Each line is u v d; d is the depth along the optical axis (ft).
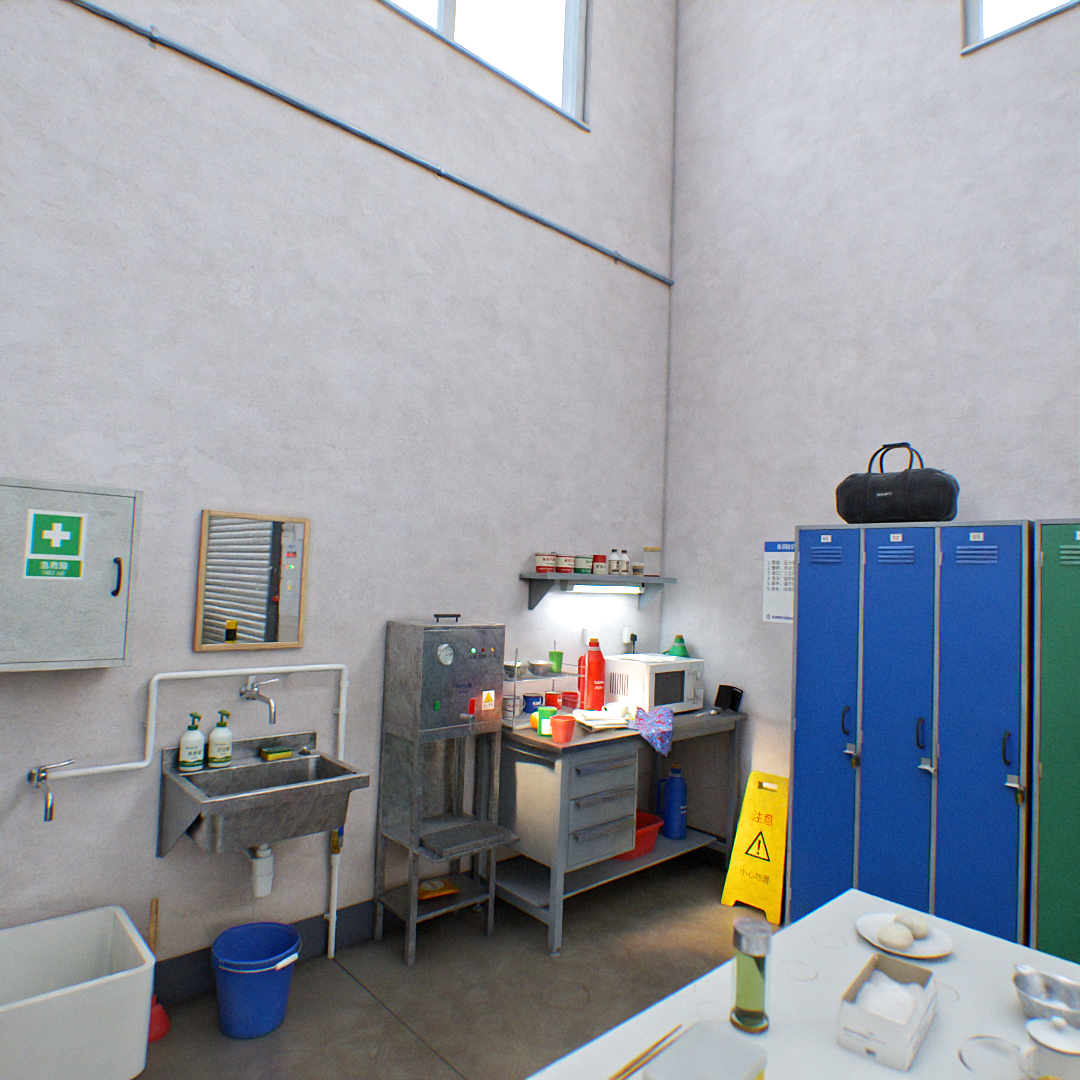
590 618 12.748
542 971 9.079
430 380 10.555
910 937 5.087
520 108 11.824
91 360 7.632
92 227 7.647
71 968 7.257
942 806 8.765
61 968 7.198
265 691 8.846
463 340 10.970
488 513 11.244
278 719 8.950
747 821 11.374
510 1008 8.260
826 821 9.827
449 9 11.069
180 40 8.261
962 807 8.600
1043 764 8.022
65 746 7.413
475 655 9.853
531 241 11.943
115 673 7.742
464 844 9.094
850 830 9.576
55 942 7.178
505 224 11.568
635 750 10.634
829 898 9.716
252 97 8.830
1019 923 8.071
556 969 9.139
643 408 13.826
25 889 7.145
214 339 8.499
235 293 8.671
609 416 13.169
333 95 9.567
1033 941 7.957
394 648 9.785
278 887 8.904
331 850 9.250
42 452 7.322
